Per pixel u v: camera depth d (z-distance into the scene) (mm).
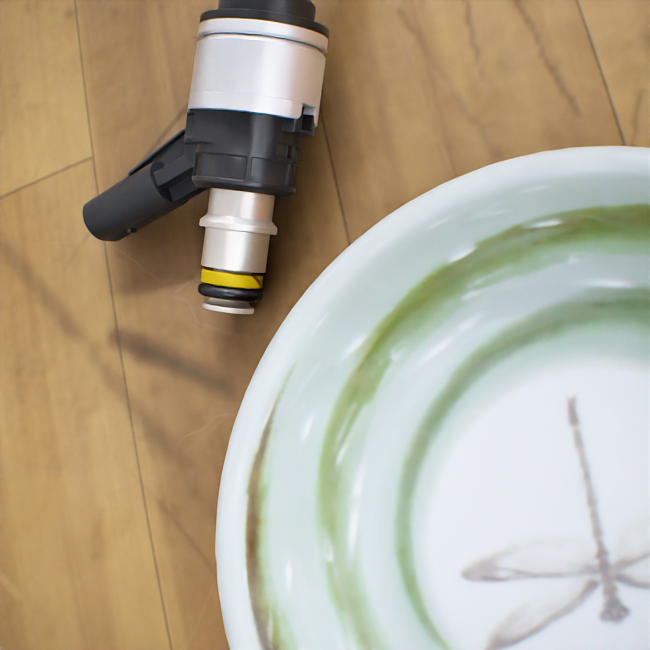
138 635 163
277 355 132
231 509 132
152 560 164
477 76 152
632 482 126
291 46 146
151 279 172
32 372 180
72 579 170
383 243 129
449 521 135
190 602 160
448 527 135
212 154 150
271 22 144
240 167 149
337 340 134
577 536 127
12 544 177
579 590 126
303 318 132
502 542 132
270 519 134
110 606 166
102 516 169
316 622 134
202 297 167
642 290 127
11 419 181
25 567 175
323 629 134
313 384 135
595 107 144
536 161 122
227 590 131
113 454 170
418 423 138
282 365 132
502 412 134
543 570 129
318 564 137
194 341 166
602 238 126
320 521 138
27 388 180
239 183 149
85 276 178
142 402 169
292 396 134
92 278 177
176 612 161
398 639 134
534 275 131
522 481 132
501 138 149
